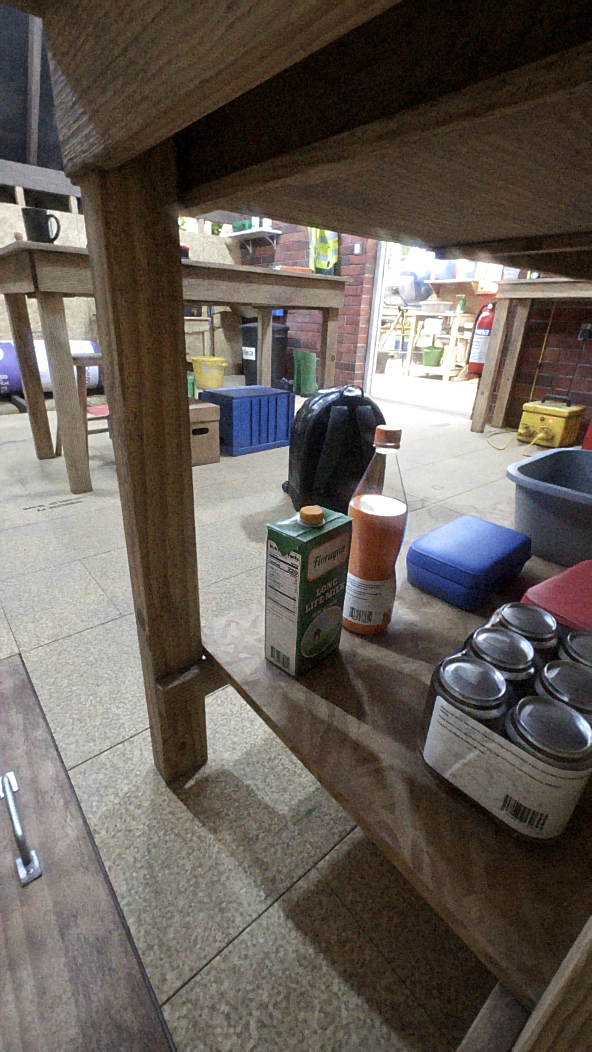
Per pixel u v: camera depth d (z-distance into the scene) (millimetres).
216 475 1917
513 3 202
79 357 1832
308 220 519
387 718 500
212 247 4525
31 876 540
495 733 362
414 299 5667
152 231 385
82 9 281
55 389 1505
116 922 503
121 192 361
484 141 277
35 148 3409
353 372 3947
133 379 418
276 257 4343
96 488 1732
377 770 442
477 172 334
